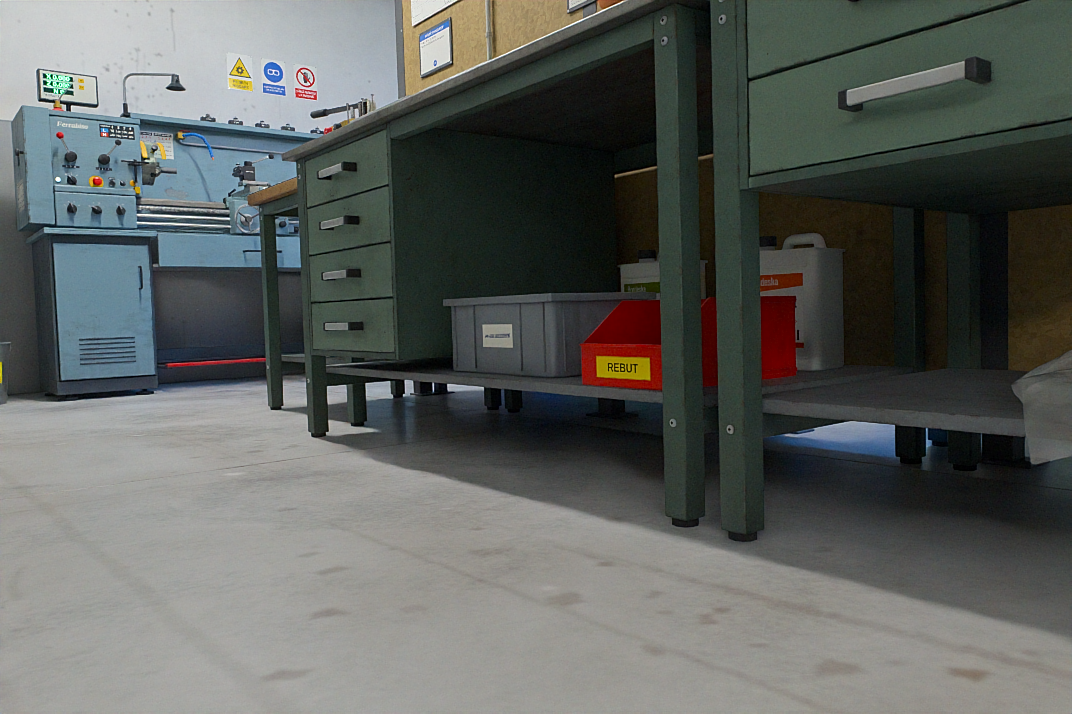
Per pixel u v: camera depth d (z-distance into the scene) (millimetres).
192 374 4655
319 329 2242
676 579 1013
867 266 1835
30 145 3592
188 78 4613
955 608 890
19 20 4110
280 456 2013
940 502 1356
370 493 1560
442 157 1969
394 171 1889
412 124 1800
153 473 1837
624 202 2419
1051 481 1485
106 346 3742
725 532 1216
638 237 2382
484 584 1016
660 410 2688
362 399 2529
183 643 858
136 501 1552
